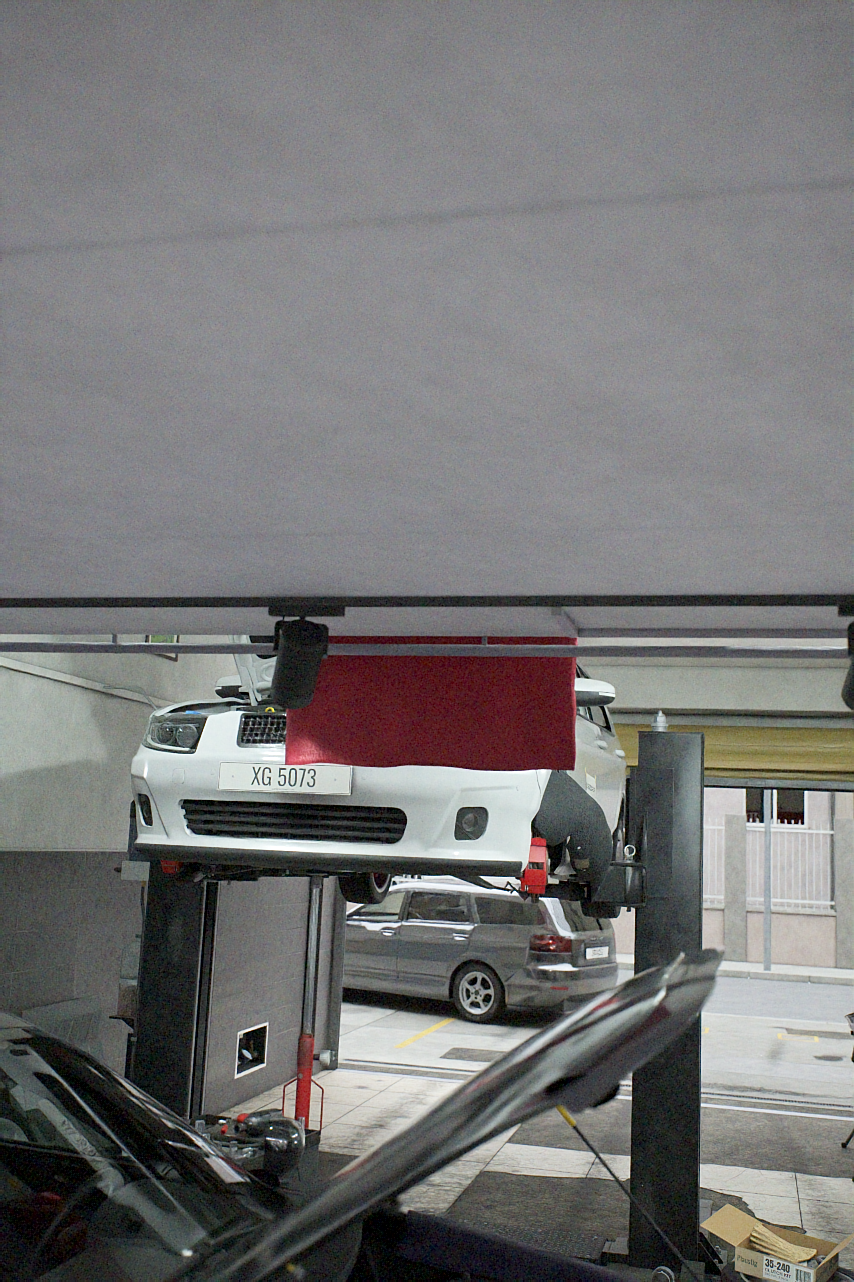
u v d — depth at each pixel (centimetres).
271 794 460.4
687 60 96.0
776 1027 1411.7
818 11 89.8
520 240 125.8
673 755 604.7
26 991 623.4
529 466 200.4
